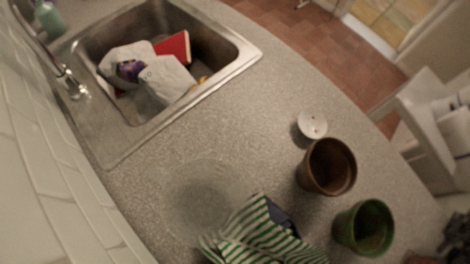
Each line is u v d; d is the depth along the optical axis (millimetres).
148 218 389
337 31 1775
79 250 176
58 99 501
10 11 242
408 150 986
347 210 329
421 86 594
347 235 285
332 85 475
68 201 229
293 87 476
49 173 227
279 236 296
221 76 491
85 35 586
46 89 458
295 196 388
